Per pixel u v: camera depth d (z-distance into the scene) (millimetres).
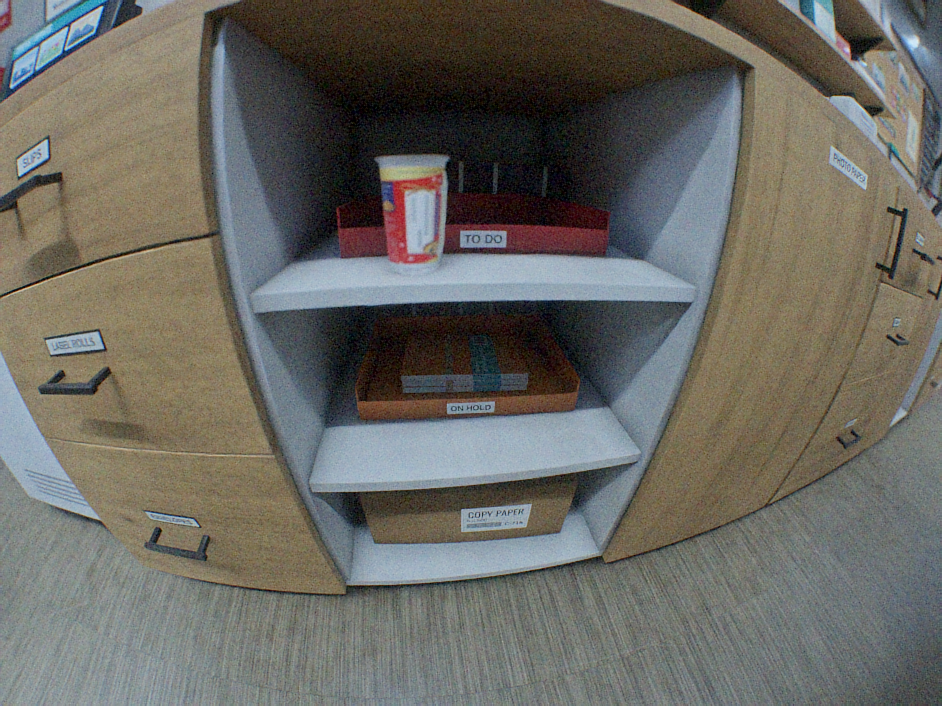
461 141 741
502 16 222
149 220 197
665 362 409
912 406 836
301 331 418
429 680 445
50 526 453
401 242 305
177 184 191
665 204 376
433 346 647
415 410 516
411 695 417
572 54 301
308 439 419
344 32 239
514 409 536
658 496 480
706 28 179
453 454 461
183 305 238
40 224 154
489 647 506
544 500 560
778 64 191
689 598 555
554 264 377
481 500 542
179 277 226
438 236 320
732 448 460
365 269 340
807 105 209
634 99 388
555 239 419
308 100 377
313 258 390
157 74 139
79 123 129
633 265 405
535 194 649
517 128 741
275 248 330
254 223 277
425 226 301
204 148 190
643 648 477
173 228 206
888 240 321
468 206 619
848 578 455
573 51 291
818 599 447
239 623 474
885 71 548
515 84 456
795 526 654
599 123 495
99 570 436
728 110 241
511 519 578
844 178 255
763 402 420
